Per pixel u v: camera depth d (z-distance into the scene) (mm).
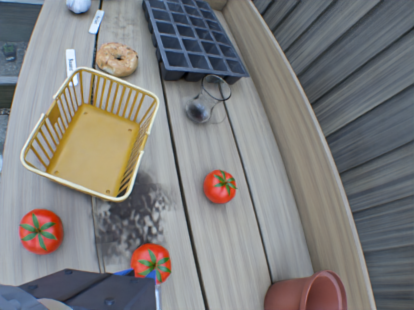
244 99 538
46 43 352
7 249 215
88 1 405
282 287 327
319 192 419
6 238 219
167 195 351
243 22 604
